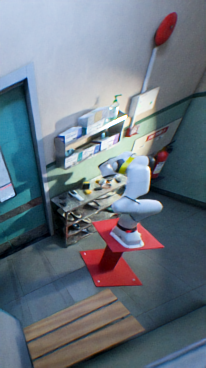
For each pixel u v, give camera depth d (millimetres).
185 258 1317
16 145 1187
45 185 1448
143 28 888
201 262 1254
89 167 1482
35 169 1390
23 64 831
